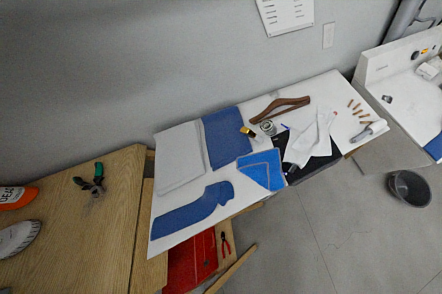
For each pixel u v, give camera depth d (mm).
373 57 626
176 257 744
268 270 1030
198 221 453
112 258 413
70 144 496
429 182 1326
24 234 425
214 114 635
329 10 533
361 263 1043
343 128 630
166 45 396
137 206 511
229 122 629
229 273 761
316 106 696
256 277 1011
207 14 383
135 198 516
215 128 614
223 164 539
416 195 1172
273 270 1029
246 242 1113
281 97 729
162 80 465
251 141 602
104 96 427
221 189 498
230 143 577
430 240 1107
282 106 698
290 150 574
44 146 463
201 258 770
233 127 614
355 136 609
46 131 432
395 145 713
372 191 1292
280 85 746
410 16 630
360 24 658
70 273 397
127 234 455
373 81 737
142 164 587
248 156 564
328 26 583
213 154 551
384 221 1174
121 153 581
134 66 402
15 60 301
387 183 1325
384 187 1308
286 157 559
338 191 1295
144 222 508
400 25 668
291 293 969
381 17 683
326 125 624
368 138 603
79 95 398
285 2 440
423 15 821
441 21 872
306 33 567
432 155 531
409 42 682
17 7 256
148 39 370
